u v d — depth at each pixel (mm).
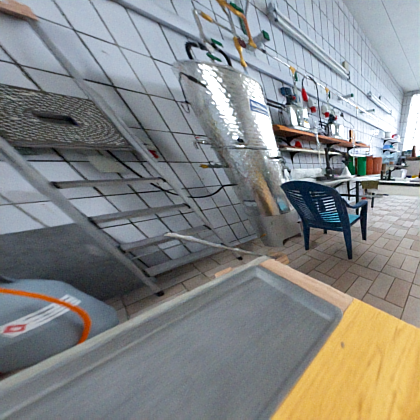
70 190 831
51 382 264
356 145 2544
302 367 265
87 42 758
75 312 657
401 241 1658
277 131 1466
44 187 673
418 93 4052
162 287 1055
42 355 601
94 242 917
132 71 876
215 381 271
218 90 859
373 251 1471
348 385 245
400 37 2364
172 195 1152
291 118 1516
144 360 301
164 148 1054
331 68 1976
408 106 4294
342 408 222
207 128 969
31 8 649
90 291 910
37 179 660
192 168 1198
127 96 886
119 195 963
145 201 1055
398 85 3747
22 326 552
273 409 220
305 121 1582
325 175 1810
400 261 1314
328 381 250
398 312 859
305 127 1609
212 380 272
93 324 701
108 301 948
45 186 674
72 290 678
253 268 531
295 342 329
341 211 1034
